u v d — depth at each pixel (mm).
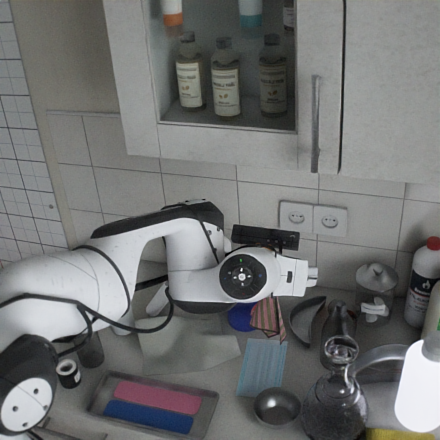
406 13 798
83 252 755
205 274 897
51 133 1515
